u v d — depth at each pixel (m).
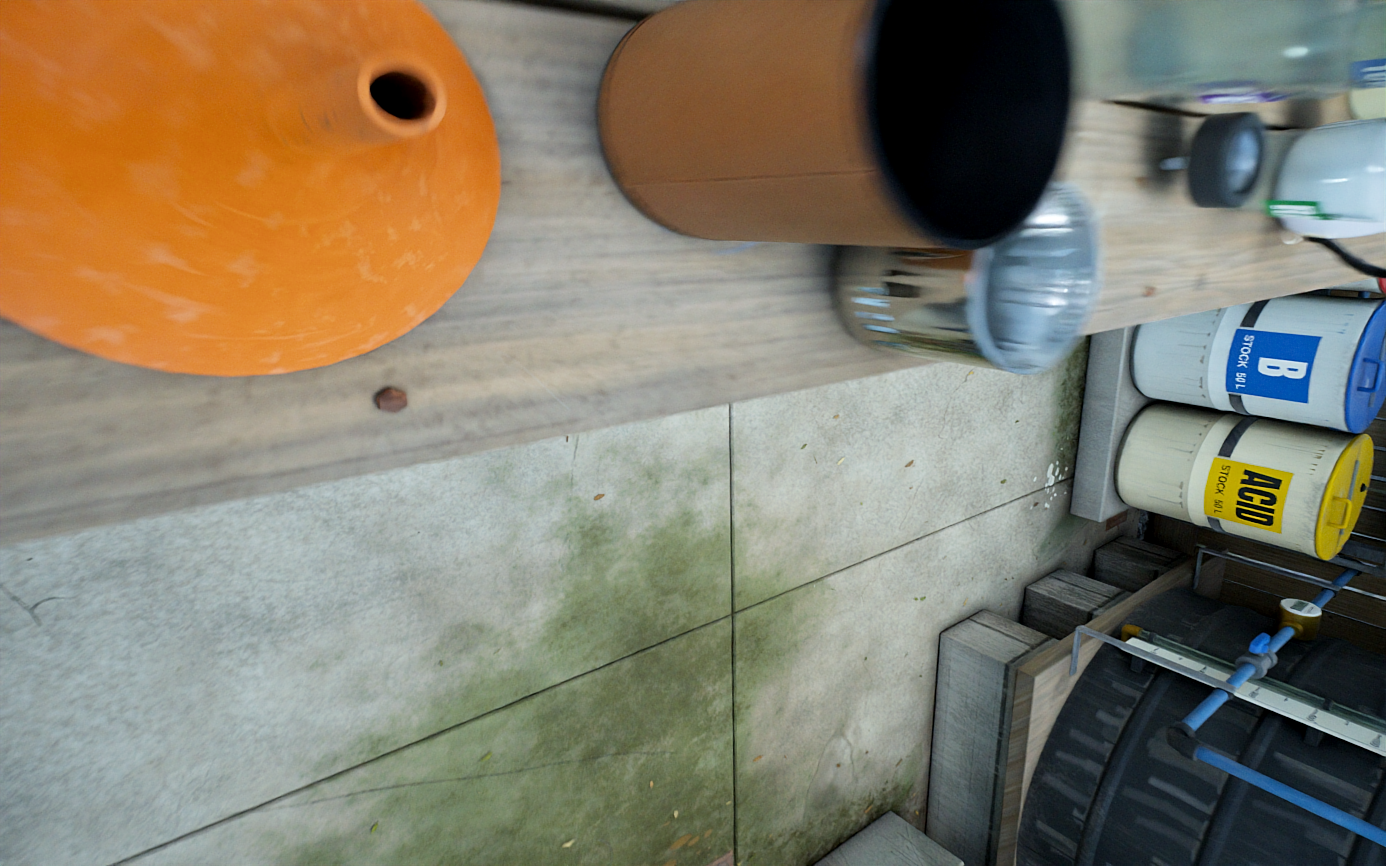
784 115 0.178
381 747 1.159
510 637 1.258
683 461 1.404
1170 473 2.176
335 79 0.101
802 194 0.191
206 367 0.182
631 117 0.222
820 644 1.770
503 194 0.225
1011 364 0.306
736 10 0.194
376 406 0.216
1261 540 2.113
